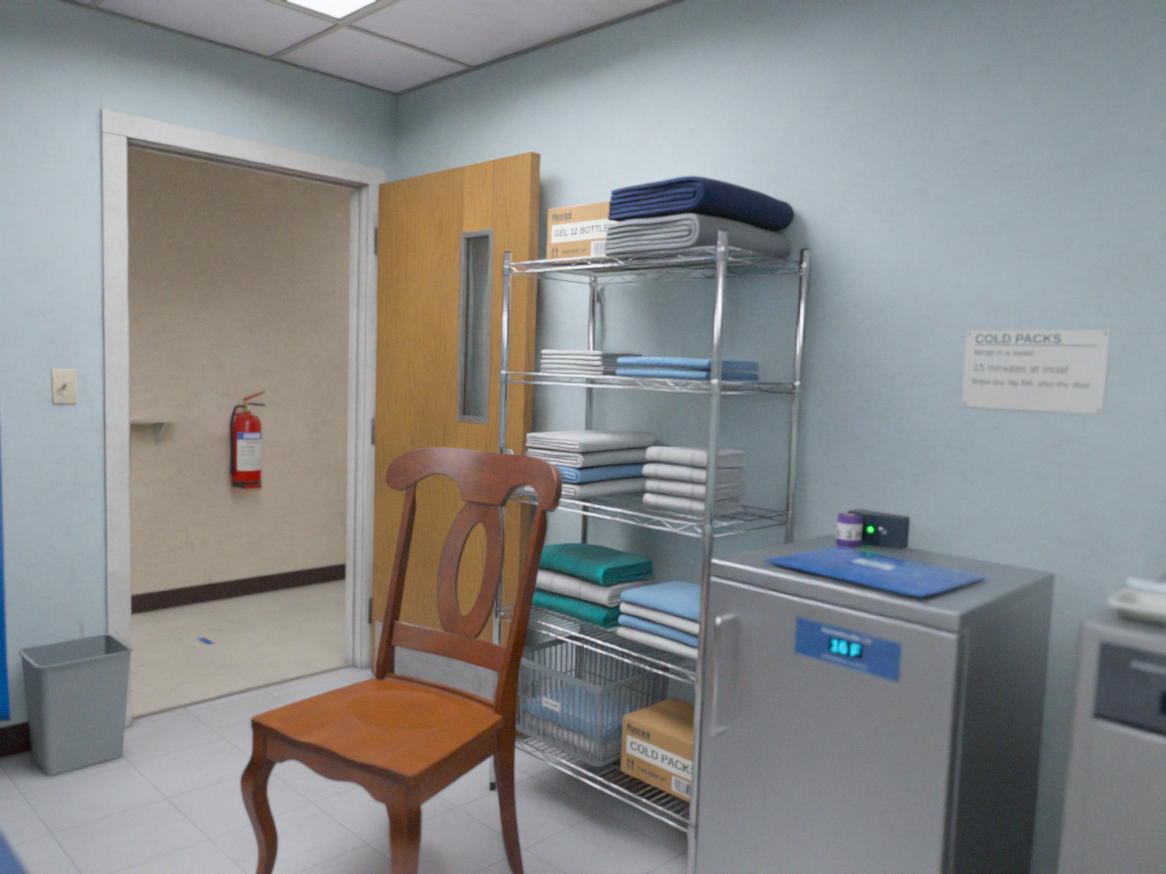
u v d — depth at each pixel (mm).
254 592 4938
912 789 1630
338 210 5107
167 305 4483
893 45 2199
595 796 2751
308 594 4978
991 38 2036
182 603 4659
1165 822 1297
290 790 2720
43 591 2920
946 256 2127
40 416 2870
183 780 2760
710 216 2230
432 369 3362
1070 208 1934
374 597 3706
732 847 1921
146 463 4476
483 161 3323
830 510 2367
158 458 4516
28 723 2917
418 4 2758
